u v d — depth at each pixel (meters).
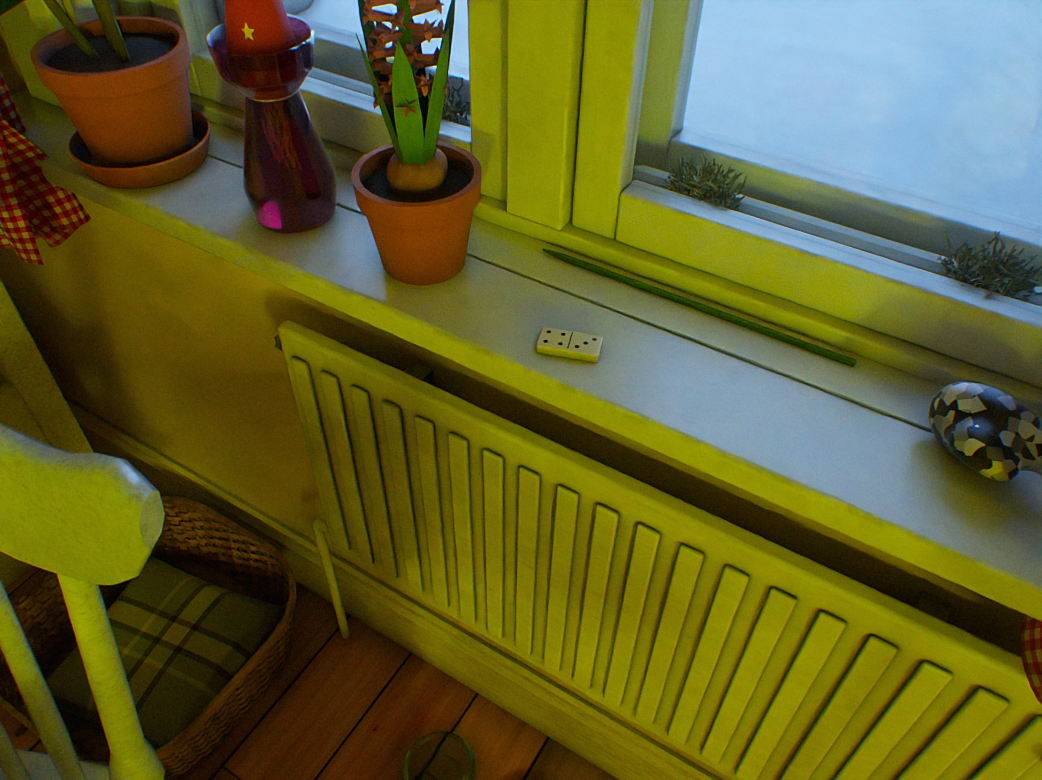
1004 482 0.538
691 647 0.792
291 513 1.286
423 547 0.972
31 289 1.299
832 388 0.598
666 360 0.617
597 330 0.641
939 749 0.674
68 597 0.486
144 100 0.725
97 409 1.477
